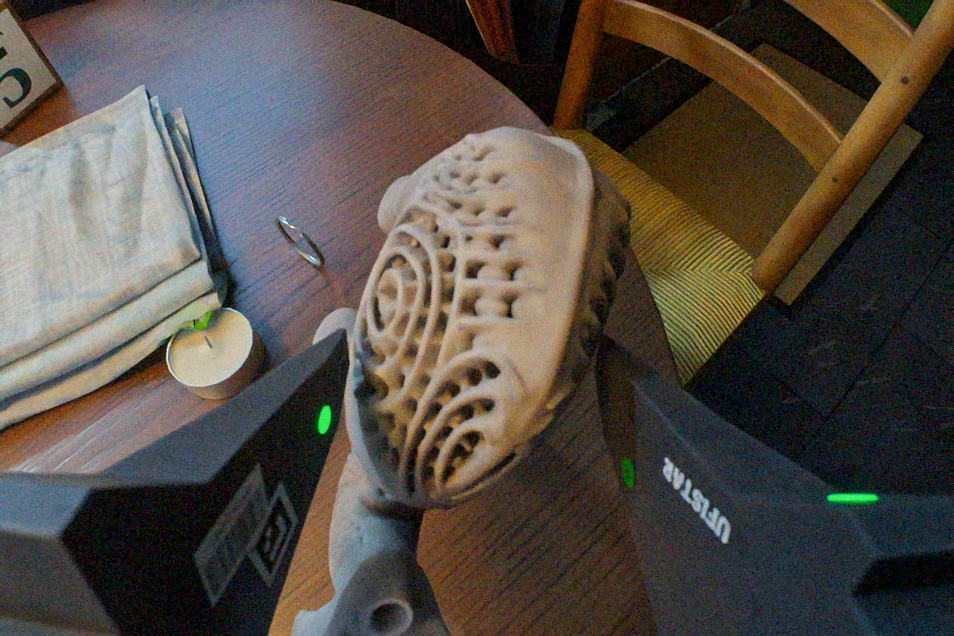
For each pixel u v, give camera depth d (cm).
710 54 55.8
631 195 67.6
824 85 143.7
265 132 32.0
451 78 33.8
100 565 5.2
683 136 134.3
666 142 133.3
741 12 162.1
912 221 120.8
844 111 138.5
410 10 80.0
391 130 31.7
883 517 5.0
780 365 104.3
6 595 5.2
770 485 7.4
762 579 6.5
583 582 19.8
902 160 129.6
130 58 36.6
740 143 132.8
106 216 27.0
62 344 23.4
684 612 8.5
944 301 110.1
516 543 20.6
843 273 114.2
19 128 33.6
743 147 132.1
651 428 9.6
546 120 84.4
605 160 70.7
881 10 40.3
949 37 36.3
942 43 36.8
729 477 7.6
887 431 96.9
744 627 6.9
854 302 110.6
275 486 9.2
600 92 137.1
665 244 64.2
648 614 19.2
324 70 34.6
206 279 23.9
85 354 23.0
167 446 7.9
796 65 148.0
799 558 5.8
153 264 24.4
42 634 5.4
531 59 89.4
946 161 130.4
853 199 123.5
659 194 67.7
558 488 21.5
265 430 8.7
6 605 5.3
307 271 27.0
